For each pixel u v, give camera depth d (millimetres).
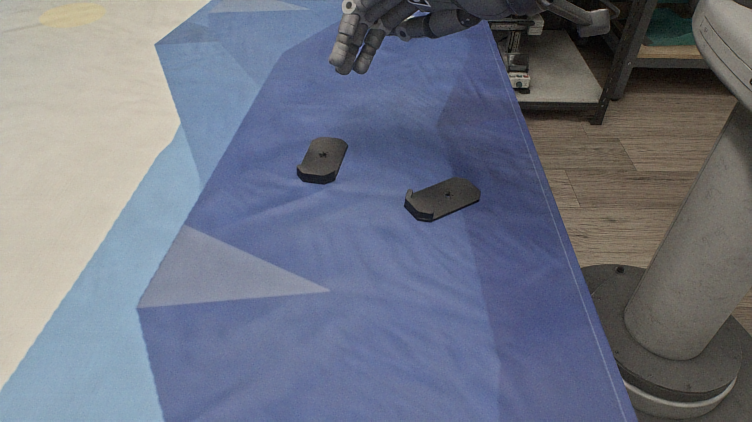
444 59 737
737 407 1158
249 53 739
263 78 689
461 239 482
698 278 985
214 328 407
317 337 403
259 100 649
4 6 840
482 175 550
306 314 418
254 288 436
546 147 1935
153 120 613
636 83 2293
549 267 459
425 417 358
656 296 1079
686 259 988
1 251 460
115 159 558
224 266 453
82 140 582
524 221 501
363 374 381
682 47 2090
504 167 561
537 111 2113
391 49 756
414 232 487
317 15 837
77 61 713
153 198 514
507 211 510
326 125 612
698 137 2001
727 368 1121
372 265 457
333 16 836
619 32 2193
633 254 1552
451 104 651
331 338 402
